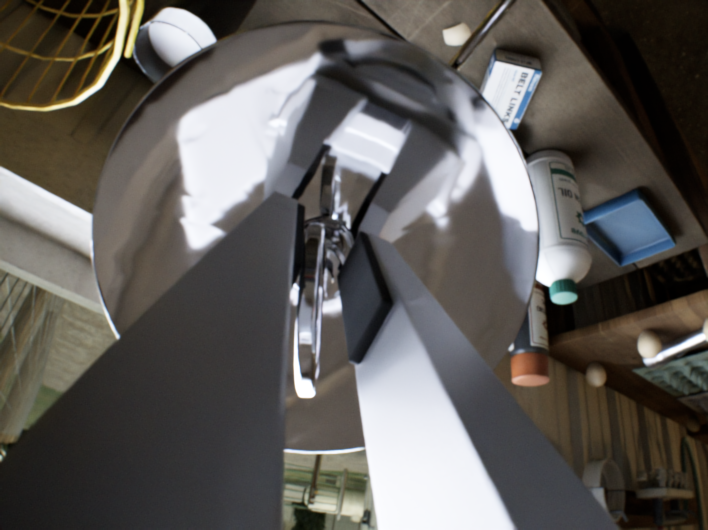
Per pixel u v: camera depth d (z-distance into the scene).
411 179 0.102
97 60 0.474
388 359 0.057
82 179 0.396
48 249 0.426
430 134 0.098
